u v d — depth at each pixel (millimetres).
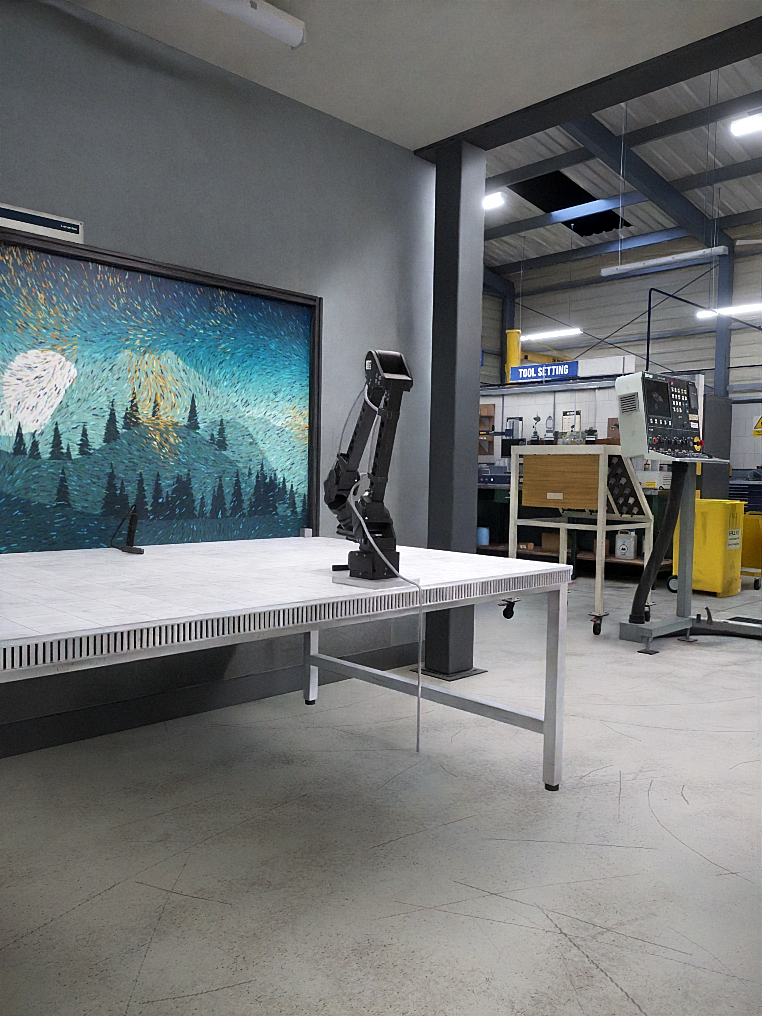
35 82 2683
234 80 3227
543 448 5261
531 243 14888
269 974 1576
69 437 2648
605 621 5472
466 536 3925
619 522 8026
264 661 3479
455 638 3904
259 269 3358
